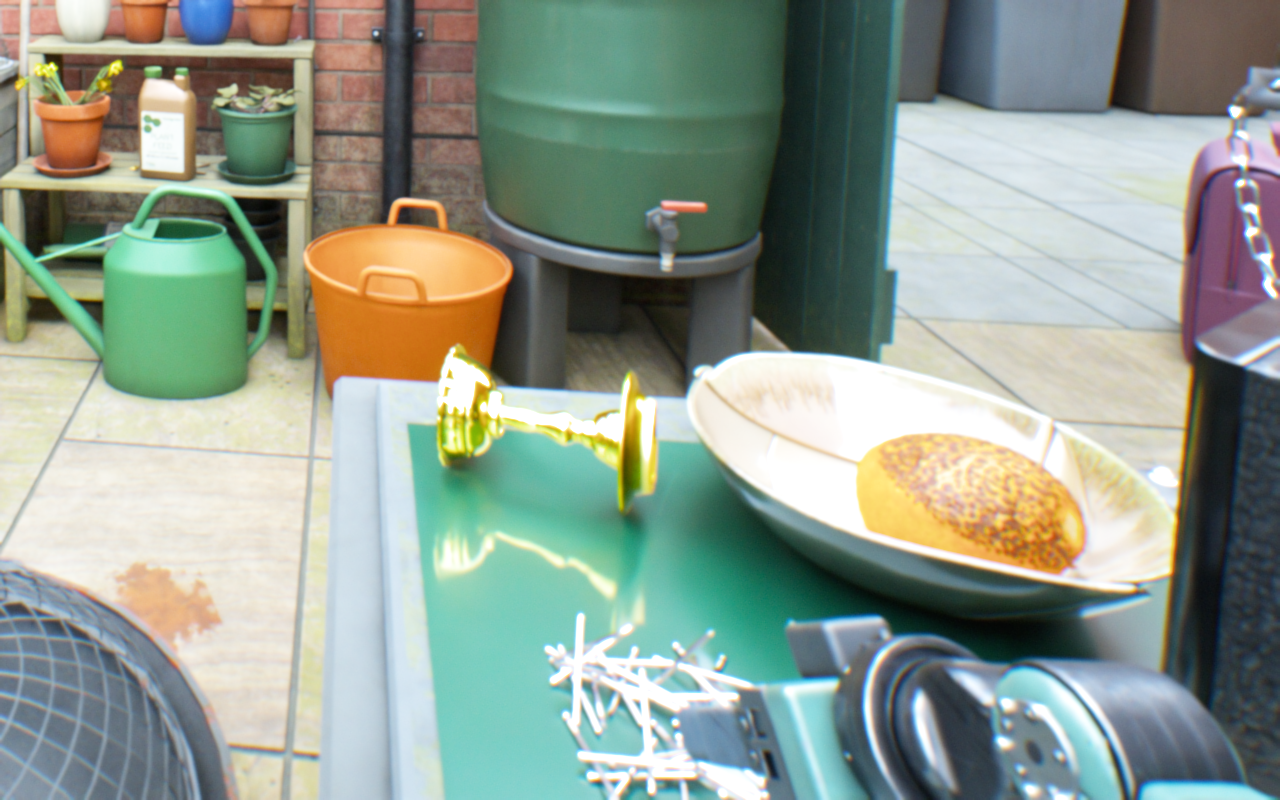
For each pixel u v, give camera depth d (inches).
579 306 86.29
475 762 17.82
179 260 74.49
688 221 68.58
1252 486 12.24
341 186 95.30
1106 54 169.90
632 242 69.35
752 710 14.62
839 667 13.98
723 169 68.10
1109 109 175.44
